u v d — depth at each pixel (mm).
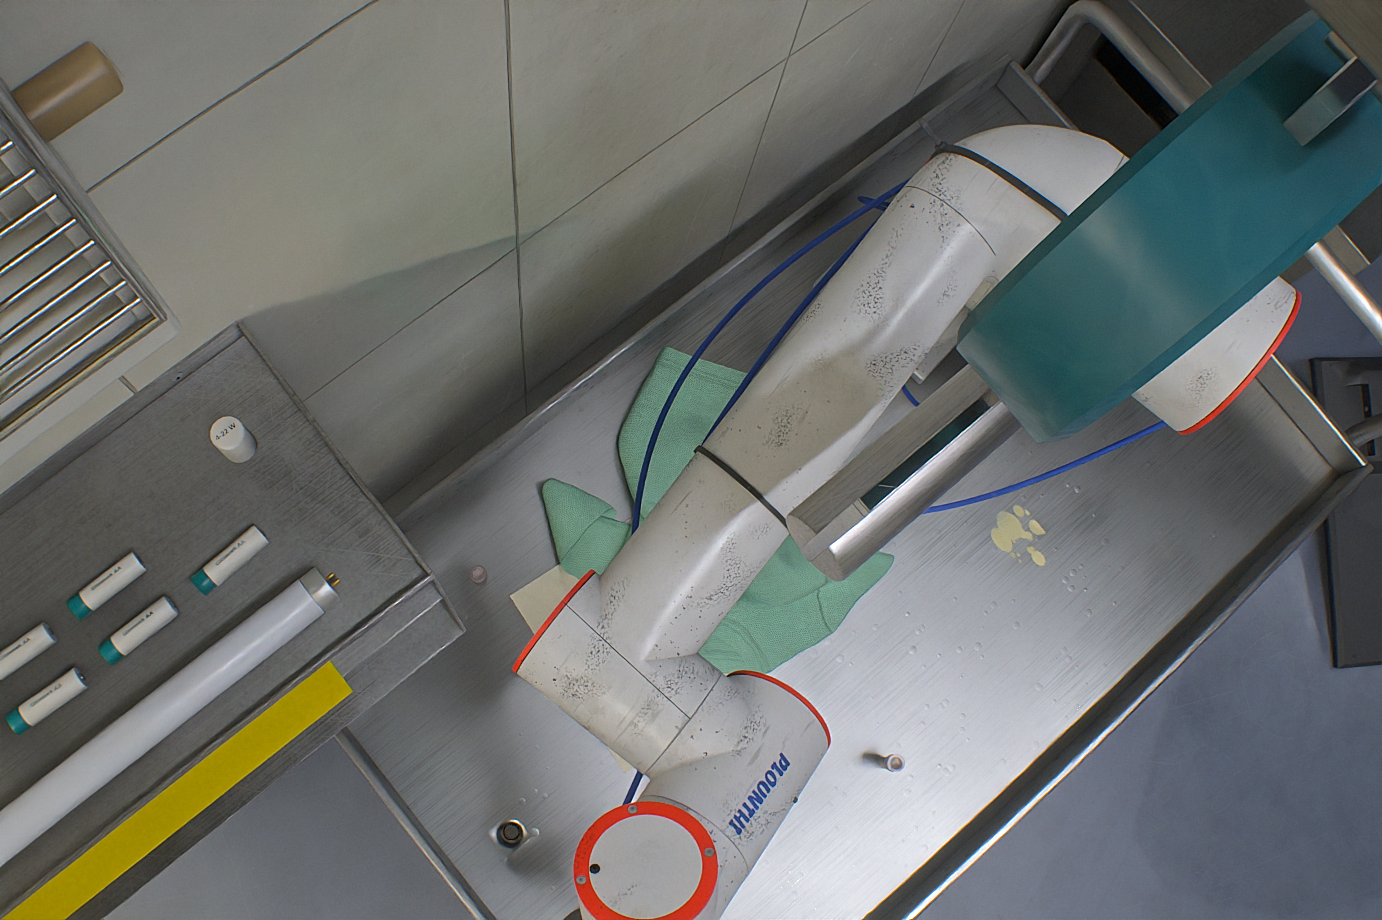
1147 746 2080
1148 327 308
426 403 1157
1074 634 1295
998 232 745
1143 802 2057
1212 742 2092
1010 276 331
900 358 751
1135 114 1629
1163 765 2075
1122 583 1311
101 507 742
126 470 748
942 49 1371
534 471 1288
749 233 1470
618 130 931
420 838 1152
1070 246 312
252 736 794
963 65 1500
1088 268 312
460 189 827
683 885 664
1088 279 313
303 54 579
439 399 1175
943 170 755
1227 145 293
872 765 1249
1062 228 314
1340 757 2107
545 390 1421
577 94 829
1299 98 293
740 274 1345
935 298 749
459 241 899
